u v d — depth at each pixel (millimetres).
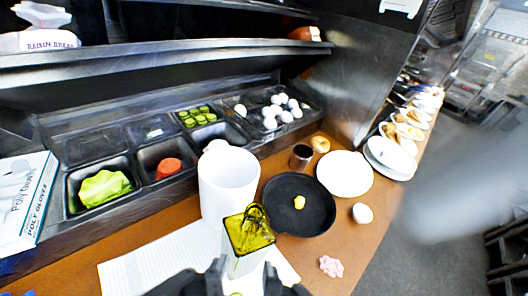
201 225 474
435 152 2708
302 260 442
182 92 710
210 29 514
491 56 3762
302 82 916
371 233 525
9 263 276
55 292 302
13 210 286
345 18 654
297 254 453
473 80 4503
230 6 446
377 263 1266
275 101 838
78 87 339
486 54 3818
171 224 460
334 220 503
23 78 214
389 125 982
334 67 762
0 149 414
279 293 121
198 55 376
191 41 345
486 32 4055
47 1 264
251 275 399
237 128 685
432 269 1263
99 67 270
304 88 919
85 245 374
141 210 436
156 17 398
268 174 656
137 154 513
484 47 3805
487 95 4085
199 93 768
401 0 506
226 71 664
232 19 582
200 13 454
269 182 588
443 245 1438
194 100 769
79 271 337
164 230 445
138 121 627
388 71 609
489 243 1439
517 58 3787
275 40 482
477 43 4253
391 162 782
